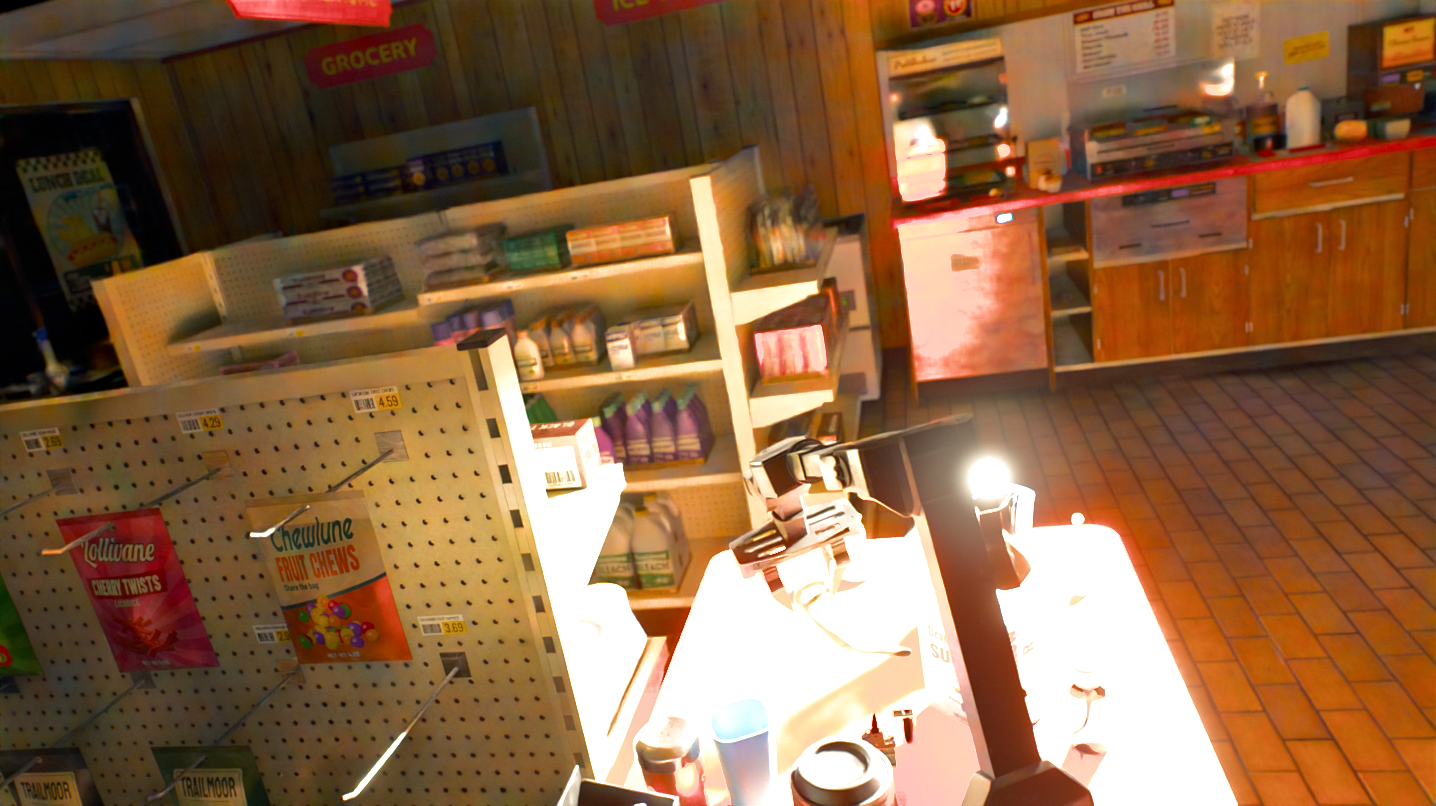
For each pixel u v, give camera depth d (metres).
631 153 5.191
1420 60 3.999
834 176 5.006
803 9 4.770
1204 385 4.161
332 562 0.875
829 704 1.127
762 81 4.925
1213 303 4.121
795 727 1.098
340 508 0.870
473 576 1.058
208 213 5.819
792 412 2.644
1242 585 2.707
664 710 1.176
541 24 5.065
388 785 1.192
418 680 1.125
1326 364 4.130
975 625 0.698
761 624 1.322
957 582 0.697
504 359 0.981
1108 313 4.226
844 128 4.916
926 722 1.065
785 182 5.069
